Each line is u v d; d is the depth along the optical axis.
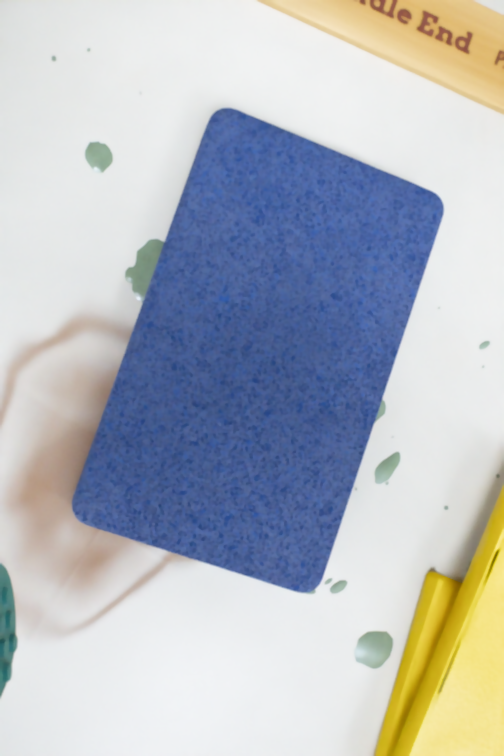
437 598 0.265
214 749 0.259
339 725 0.266
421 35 0.272
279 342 0.255
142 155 0.259
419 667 0.265
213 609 0.260
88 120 0.256
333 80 0.270
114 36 0.258
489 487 0.277
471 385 0.277
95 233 0.256
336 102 0.270
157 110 0.260
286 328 0.255
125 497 0.245
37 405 0.252
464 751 0.256
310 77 0.269
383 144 0.273
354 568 0.268
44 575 0.251
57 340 0.252
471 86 0.274
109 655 0.254
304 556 0.255
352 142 0.271
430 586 0.267
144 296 0.257
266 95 0.266
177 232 0.250
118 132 0.257
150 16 0.260
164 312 0.249
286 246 0.256
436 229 0.265
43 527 0.251
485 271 0.278
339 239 0.259
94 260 0.255
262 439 0.253
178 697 0.257
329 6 0.266
